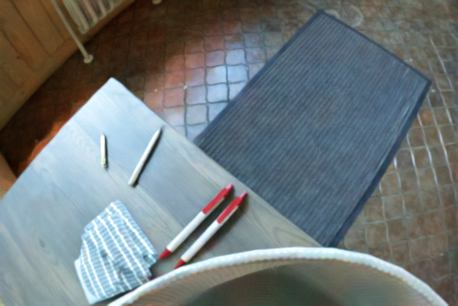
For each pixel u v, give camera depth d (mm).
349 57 1289
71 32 1200
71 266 436
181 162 489
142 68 1338
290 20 1392
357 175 1101
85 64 1375
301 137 1167
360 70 1263
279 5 1434
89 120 527
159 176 482
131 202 470
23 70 1219
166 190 474
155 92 1287
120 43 1404
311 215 1061
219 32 1385
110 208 450
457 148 1117
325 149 1144
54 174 494
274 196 1094
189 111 1244
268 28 1379
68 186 484
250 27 1386
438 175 1084
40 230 459
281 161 1138
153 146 501
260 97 1238
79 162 499
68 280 427
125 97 539
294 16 1400
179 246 442
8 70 1148
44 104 1312
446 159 1106
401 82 1233
